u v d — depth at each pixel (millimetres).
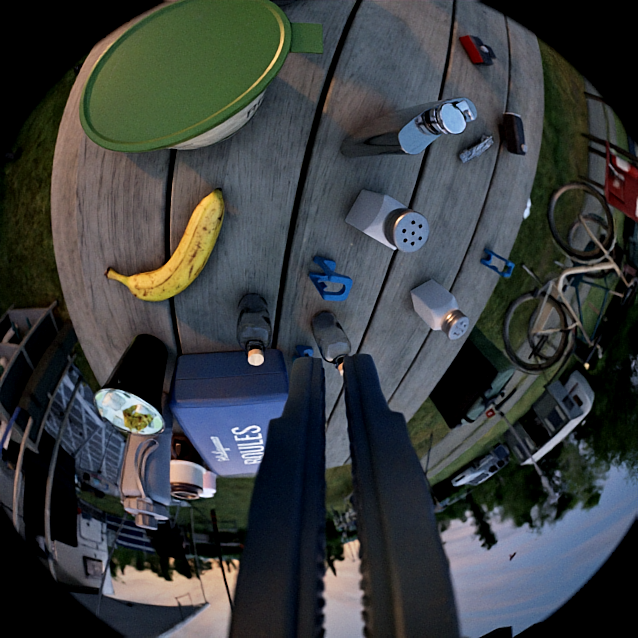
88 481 879
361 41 107
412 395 561
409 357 454
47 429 1123
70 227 306
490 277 383
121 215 172
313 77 140
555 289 1235
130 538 3491
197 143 128
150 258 216
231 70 65
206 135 112
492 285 399
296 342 352
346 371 80
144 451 237
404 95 164
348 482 3604
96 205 150
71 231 314
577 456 7643
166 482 234
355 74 142
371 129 151
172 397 243
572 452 7797
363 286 322
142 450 237
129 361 216
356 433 55
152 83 50
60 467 619
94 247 176
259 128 169
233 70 65
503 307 1730
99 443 1450
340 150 203
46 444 573
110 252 190
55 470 547
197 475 376
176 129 80
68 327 745
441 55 114
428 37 91
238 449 335
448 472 8624
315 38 58
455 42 88
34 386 415
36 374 455
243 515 4039
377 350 413
